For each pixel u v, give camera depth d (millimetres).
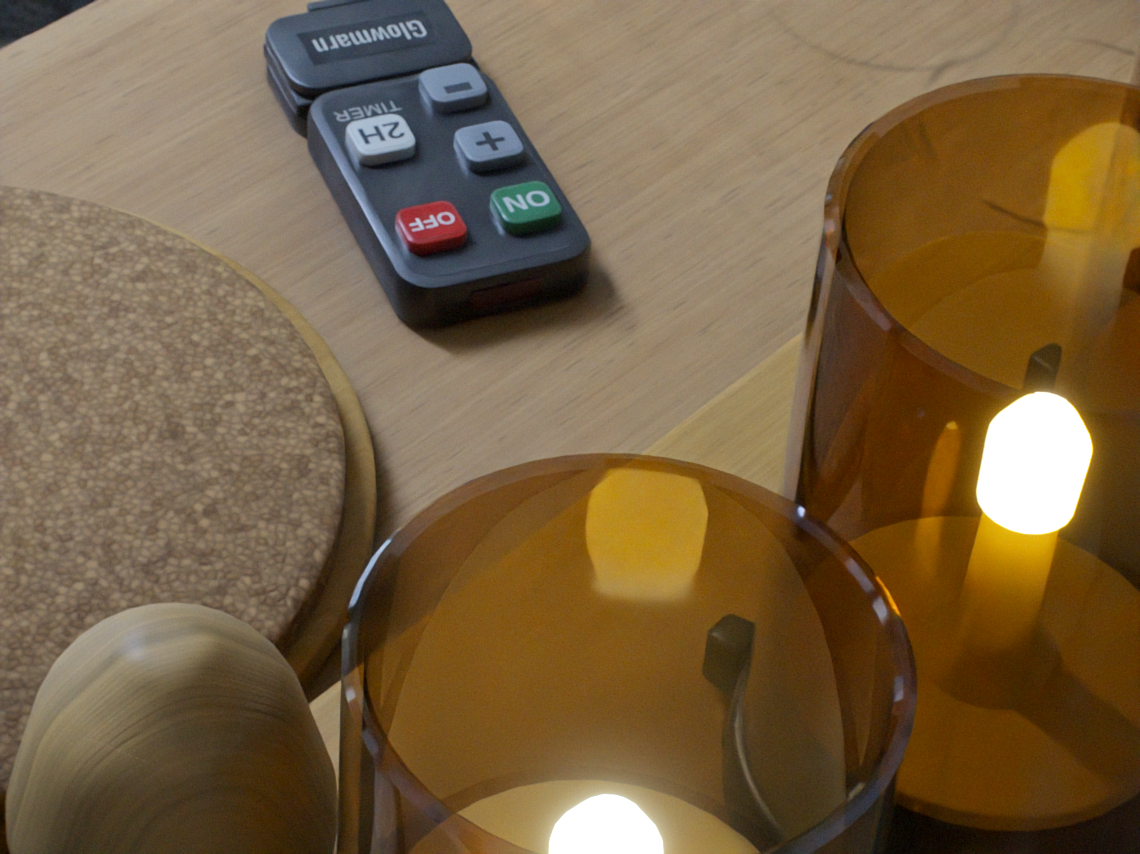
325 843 445
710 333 609
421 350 599
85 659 429
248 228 623
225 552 531
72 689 427
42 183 629
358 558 545
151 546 531
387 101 637
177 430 552
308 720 439
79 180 630
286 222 625
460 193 617
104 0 677
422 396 590
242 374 564
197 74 659
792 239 632
